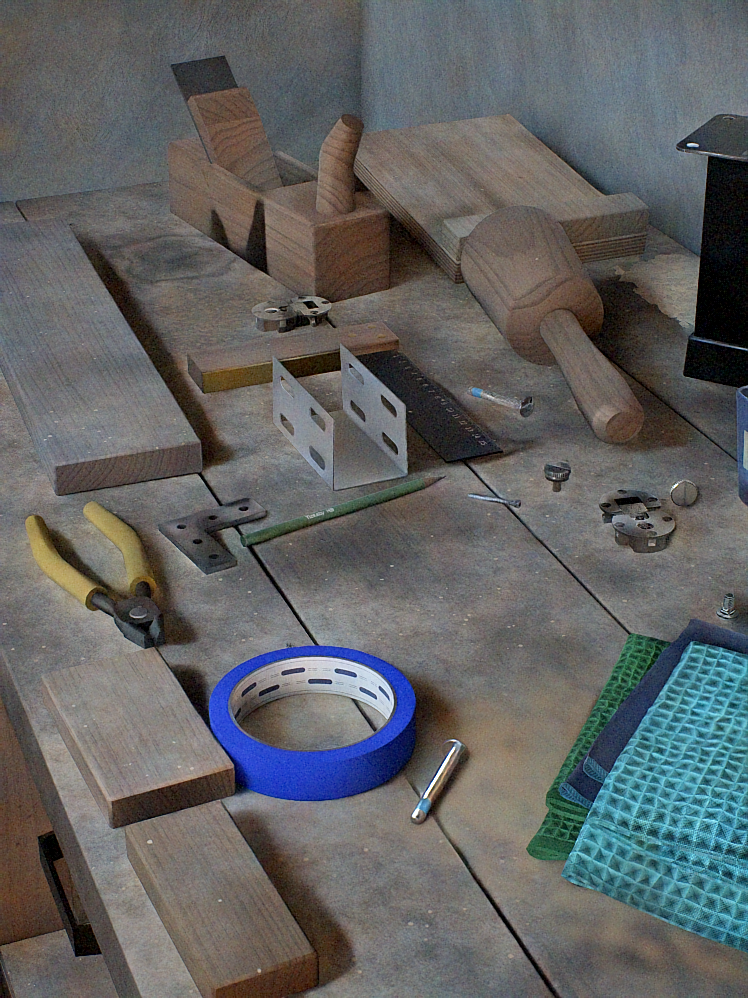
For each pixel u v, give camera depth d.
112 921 0.781
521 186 1.502
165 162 2.063
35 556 1.030
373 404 1.152
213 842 0.796
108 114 2.025
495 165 1.535
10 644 0.968
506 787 0.857
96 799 0.846
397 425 1.122
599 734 0.862
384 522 1.078
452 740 0.867
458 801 0.848
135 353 1.236
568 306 1.237
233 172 1.460
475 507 1.093
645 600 1.000
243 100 1.478
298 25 2.022
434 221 1.444
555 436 1.173
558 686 0.930
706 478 1.122
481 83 1.768
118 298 1.379
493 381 1.246
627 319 1.335
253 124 1.475
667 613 0.988
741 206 1.182
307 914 0.783
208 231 1.483
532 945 0.765
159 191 1.587
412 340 1.306
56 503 1.102
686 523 1.074
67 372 1.211
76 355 1.234
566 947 0.764
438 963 0.756
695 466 1.136
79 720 0.876
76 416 1.153
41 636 0.974
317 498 1.104
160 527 1.068
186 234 1.495
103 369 1.214
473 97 1.791
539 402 1.217
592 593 1.010
